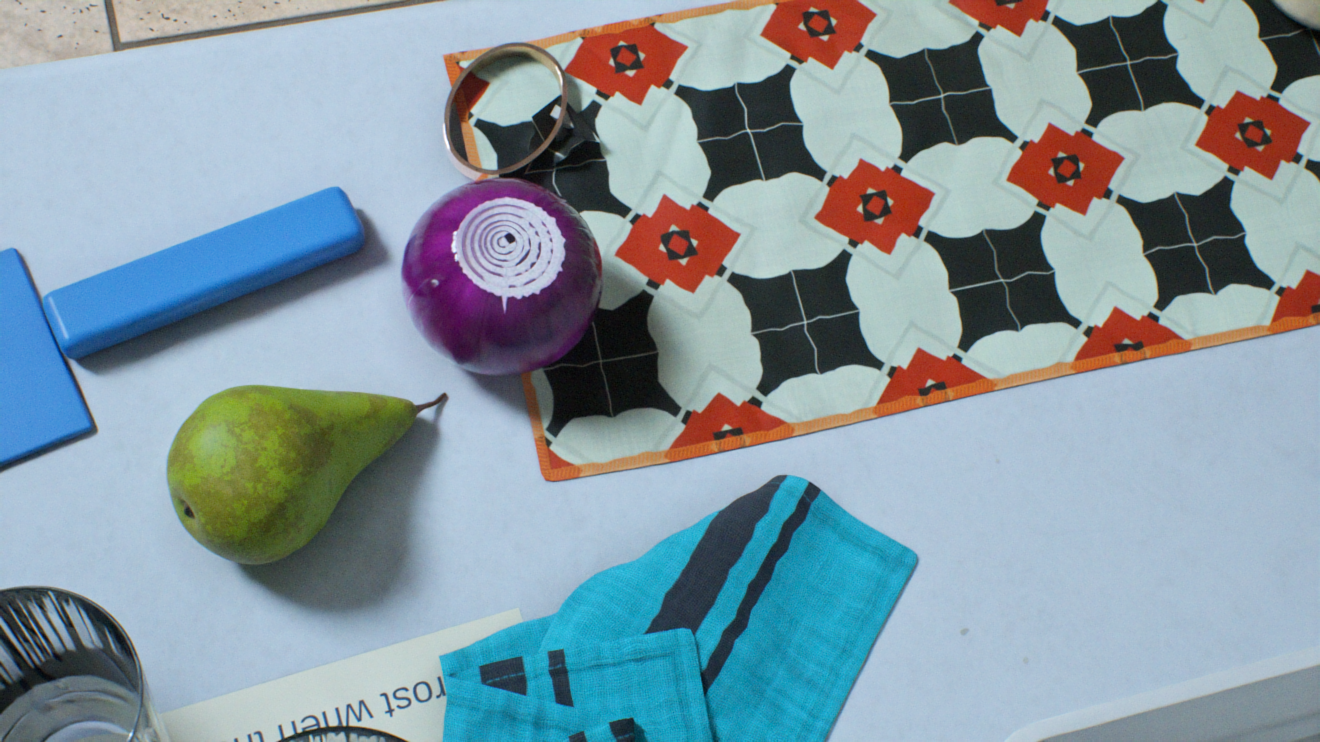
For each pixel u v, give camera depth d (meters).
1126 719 0.650
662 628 0.724
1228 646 0.763
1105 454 0.787
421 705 0.723
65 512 0.736
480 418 0.766
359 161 0.801
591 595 0.729
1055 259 0.816
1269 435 0.797
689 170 0.814
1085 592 0.765
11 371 0.750
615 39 0.833
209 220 0.785
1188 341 0.808
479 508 0.753
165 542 0.736
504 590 0.742
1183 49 0.859
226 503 0.691
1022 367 0.796
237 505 0.691
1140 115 0.845
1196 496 0.785
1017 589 0.763
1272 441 0.797
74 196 0.782
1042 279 0.812
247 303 0.773
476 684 0.711
